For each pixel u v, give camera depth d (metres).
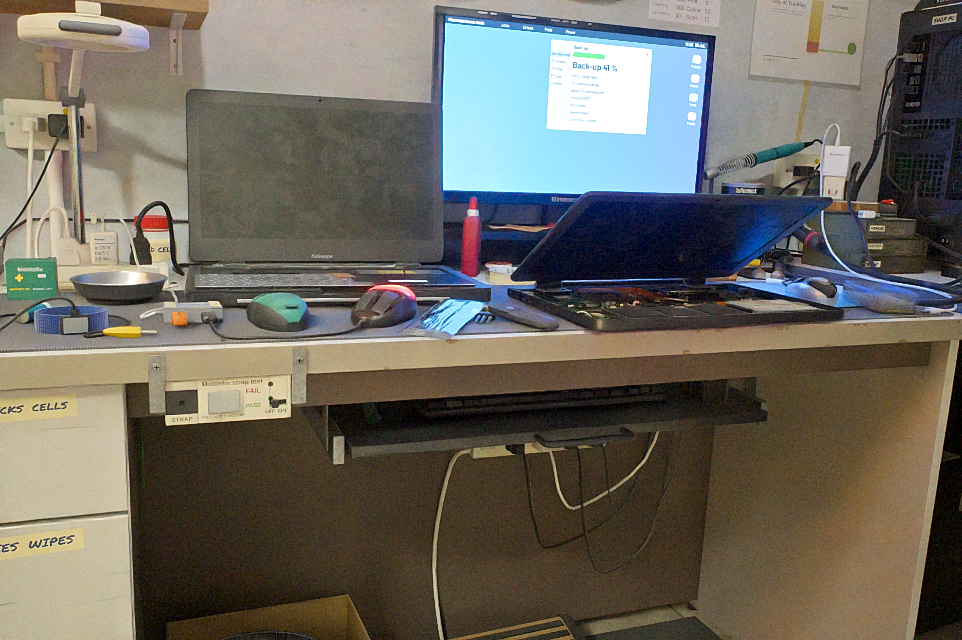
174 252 1.204
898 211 1.629
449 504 1.548
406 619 1.562
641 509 1.707
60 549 0.830
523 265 1.129
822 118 1.777
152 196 1.340
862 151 1.832
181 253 1.372
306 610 1.464
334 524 1.474
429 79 1.462
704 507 1.765
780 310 1.116
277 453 1.413
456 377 0.982
